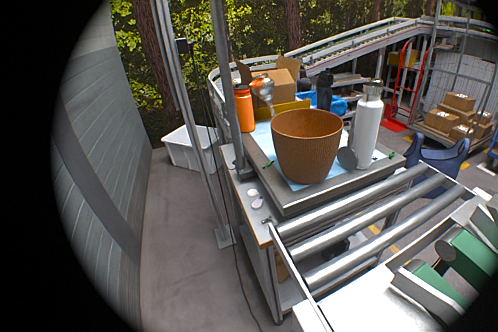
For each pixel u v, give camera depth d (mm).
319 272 402
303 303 357
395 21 3219
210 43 2251
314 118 696
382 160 726
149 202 1713
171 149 2060
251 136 907
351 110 3087
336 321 326
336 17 2756
